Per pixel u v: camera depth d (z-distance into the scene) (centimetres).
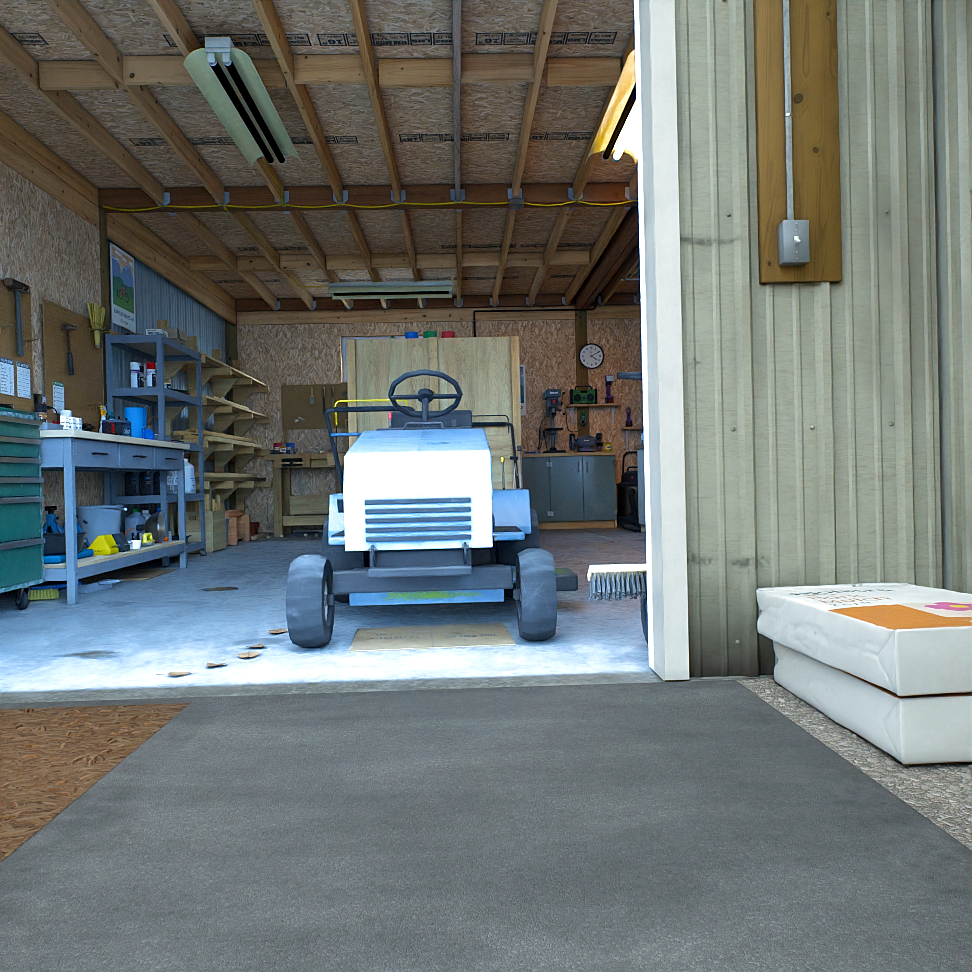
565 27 399.7
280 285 906.5
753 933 105.6
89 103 466.9
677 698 217.2
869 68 237.0
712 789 154.1
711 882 119.1
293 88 425.4
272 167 564.4
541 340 982.7
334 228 707.5
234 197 601.8
